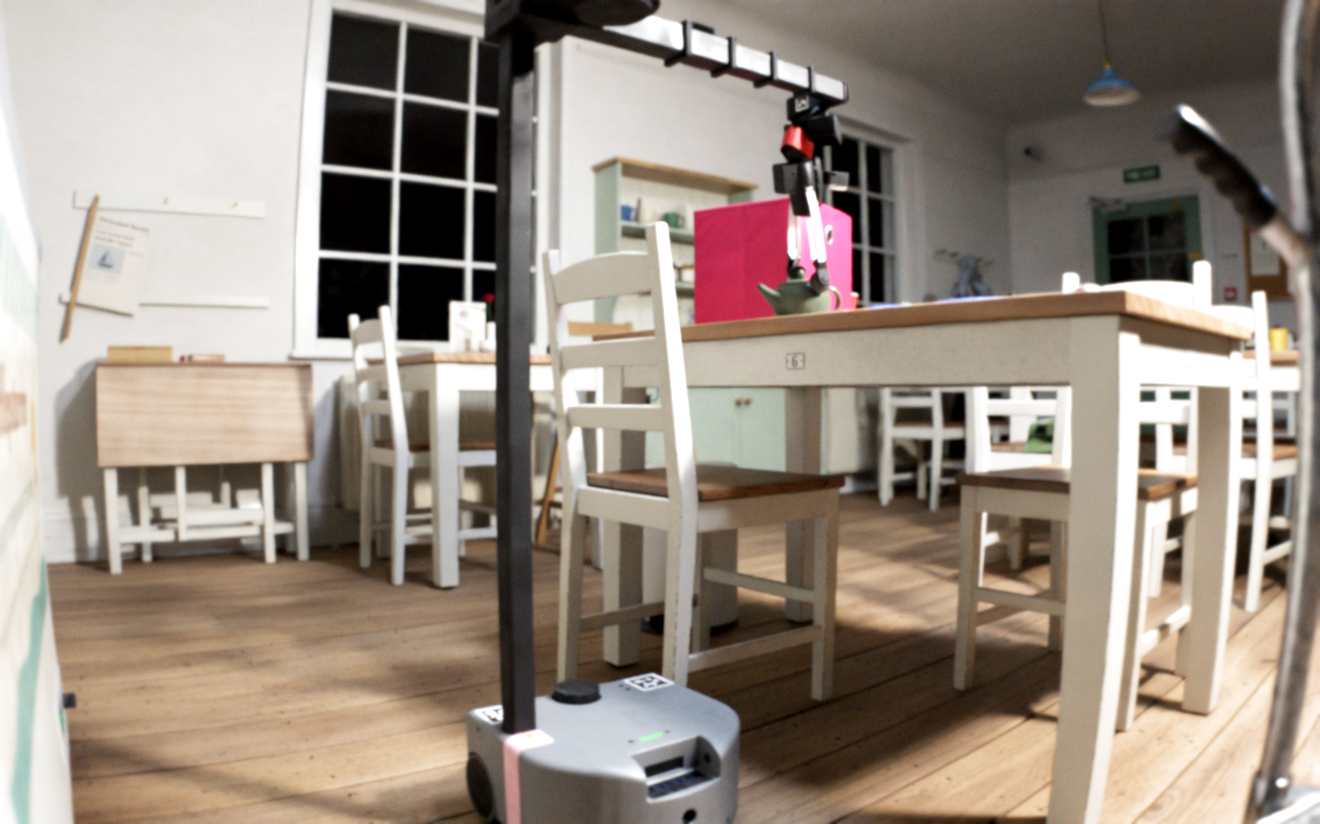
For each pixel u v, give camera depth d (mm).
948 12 4472
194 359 2918
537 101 4137
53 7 2654
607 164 4061
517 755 1061
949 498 4940
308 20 3308
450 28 3820
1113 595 1009
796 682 1791
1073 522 1055
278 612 2311
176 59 2987
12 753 465
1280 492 4565
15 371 762
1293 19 507
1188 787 1113
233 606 2347
